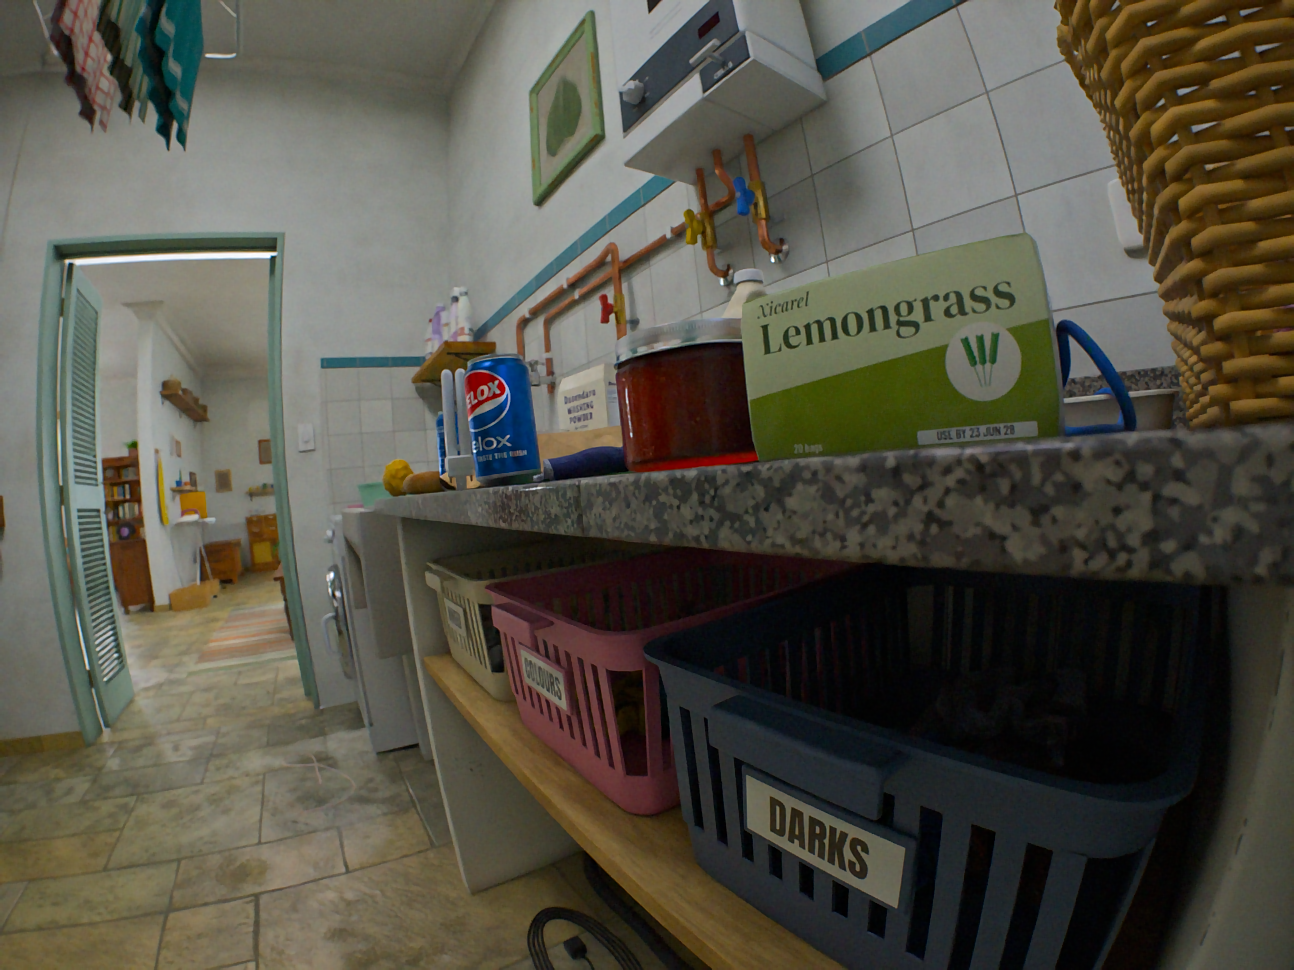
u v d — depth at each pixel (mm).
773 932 300
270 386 2160
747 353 231
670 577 851
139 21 561
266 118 1916
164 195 1695
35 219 1361
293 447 2090
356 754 1700
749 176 807
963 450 113
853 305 194
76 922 677
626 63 836
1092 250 450
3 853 790
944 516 118
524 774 558
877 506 134
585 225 1348
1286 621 76
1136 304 422
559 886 1054
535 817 1117
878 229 677
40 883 745
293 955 774
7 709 1316
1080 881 145
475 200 2084
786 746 236
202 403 6768
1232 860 79
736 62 626
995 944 174
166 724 1818
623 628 971
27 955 532
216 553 5869
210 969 685
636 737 616
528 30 1567
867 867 229
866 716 540
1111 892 242
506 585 703
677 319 1069
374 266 2270
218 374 6861
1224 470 66
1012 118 487
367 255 2248
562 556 1144
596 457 384
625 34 828
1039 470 98
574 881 1071
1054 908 153
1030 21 428
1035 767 374
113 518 5964
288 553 2064
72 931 648
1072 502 92
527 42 1579
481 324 2088
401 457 2356
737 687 296
